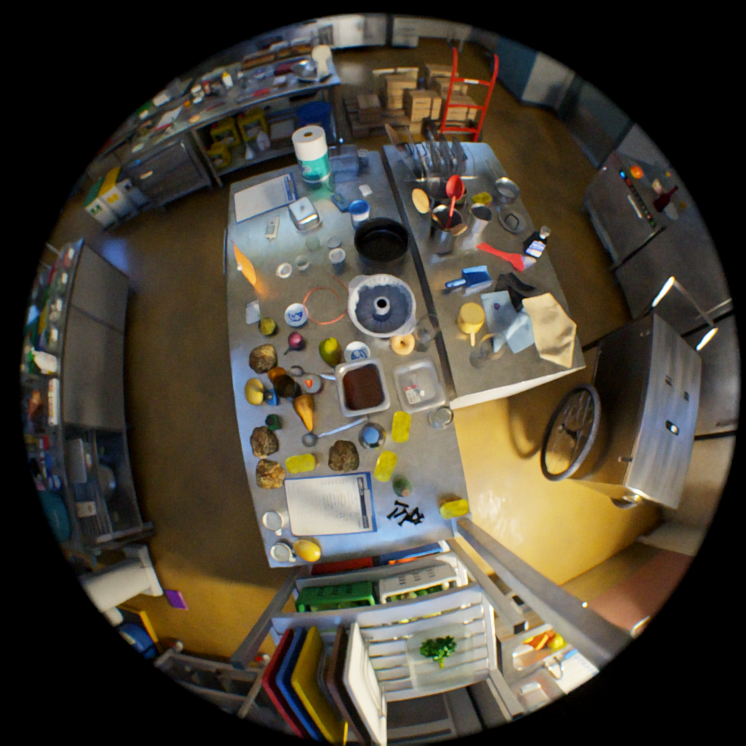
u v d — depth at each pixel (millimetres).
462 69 2877
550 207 2378
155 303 2180
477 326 1145
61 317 1223
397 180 1338
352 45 2791
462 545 1909
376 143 2469
